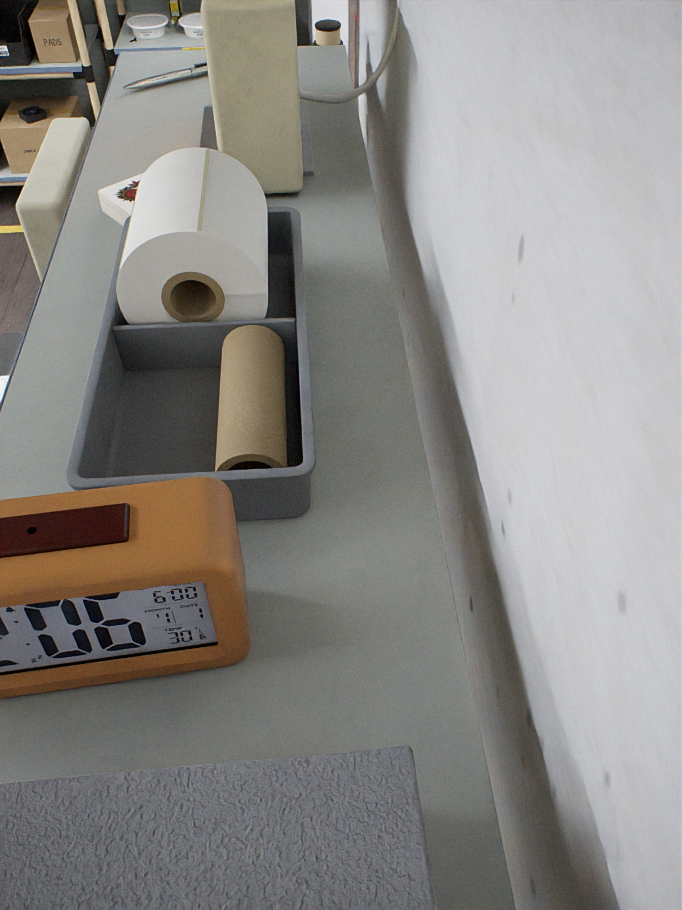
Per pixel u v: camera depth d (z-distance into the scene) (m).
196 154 0.490
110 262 0.572
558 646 0.302
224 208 0.455
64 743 0.324
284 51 0.550
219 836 0.242
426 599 0.371
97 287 0.550
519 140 0.317
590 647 0.266
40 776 0.315
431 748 0.322
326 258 0.573
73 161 0.775
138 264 0.440
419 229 0.587
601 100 0.231
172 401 0.462
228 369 0.432
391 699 0.336
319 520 0.404
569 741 0.295
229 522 0.309
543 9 0.279
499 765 0.417
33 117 2.956
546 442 0.303
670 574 0.203
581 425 0.263
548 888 0.335
